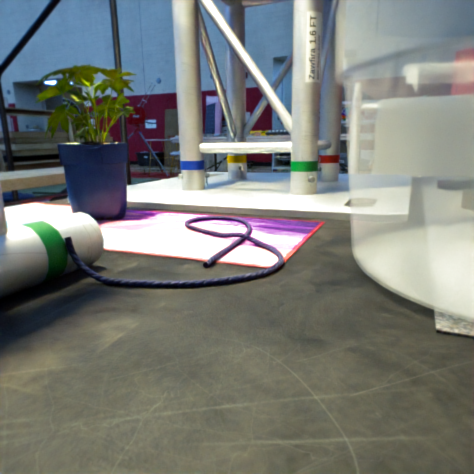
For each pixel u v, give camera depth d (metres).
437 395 0.184
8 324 0.263
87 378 0.202
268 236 0.478
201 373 0.204
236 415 0.173
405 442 0.157
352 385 0.192
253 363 0.212
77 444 0.159
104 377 0.202
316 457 0.150
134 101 11.507
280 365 0.210
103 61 11.685
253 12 9.740
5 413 0.178
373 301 0.288
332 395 0.185
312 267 0.365
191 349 0.227
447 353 0.219
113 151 0.563
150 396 0.187
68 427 0.168
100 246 0.369
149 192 0.824
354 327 0.250
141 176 8.172
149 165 11.189
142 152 11.143
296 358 0.216
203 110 10.739
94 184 0.567
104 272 0.362
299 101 0.715
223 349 0.226
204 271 0.359
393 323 0.254
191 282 0.319
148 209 0.684
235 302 0.290
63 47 12.121
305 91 0.707
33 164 6.591
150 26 10.869
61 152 0.541
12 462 0.152
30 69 12.797
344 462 0.147
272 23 9.624
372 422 0.167
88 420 0.172
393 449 0.153
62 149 0.541
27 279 0.306
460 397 0.183
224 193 0.791
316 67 0.700
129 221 0.581
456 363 0.209
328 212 0.576
